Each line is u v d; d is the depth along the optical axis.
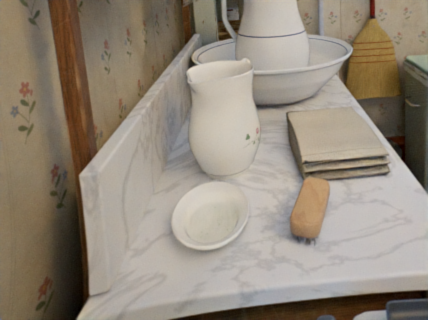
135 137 0.492
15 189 0.396
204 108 0.559
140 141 0.511
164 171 0.619
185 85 0.842
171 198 0.547
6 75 0.386
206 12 1.152
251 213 0.506
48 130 0.453
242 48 0.876
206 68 0.632
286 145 0.686
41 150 0.438
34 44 0.434
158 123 0.605
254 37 0.857
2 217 0.382
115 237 0.413
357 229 0.468
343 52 0.939
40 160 0.435
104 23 0.636
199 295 0.389
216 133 0.555
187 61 0.881
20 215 0.405
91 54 0.579
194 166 0.630
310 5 1.702
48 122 0.453
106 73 0.632
